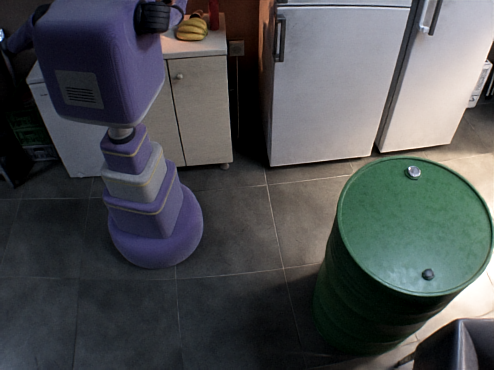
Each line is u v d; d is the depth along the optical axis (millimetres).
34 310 1455
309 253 2018
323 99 2120
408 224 1194
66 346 1361
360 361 1544
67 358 1318
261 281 1858
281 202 2271
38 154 2199
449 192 1310
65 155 2038
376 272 1052
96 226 1953
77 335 1419
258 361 1510
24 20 1952
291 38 1807
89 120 1224
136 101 1213
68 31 996
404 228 1181
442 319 1726
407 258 1094
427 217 1219
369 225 1182
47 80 1119
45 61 1062
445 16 1918
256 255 1976
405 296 1015
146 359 1416
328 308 1435
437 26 1954
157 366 1400
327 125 2268
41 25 996
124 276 1749
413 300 1024
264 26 2149
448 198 1288
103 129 1985
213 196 2250
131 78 1151
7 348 1290
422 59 2093
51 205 1992
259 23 2398
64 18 1010
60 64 1067
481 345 1020
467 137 2881
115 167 1531
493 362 1008
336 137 2358
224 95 1996
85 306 1554
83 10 1050
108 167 1551
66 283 1625
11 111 1897
